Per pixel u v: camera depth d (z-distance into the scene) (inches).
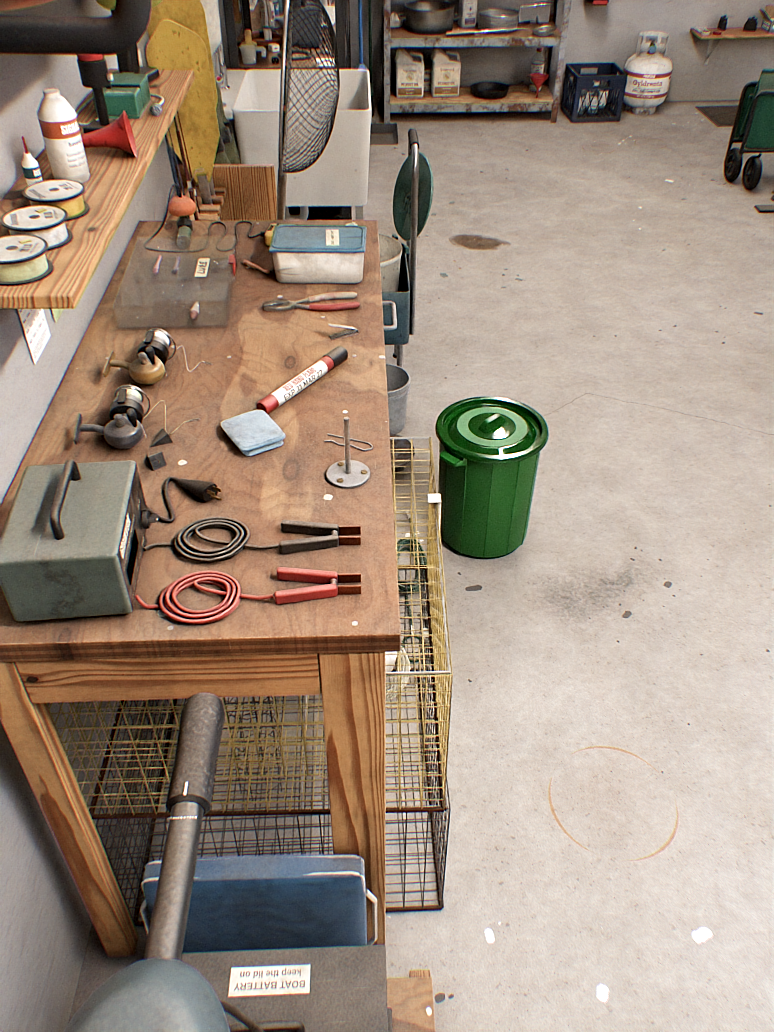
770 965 66.26
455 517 97.40
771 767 79.35
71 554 41.73
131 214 83.31
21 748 49.19
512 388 128.87
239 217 106.02
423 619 79.23
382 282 115.75
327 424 58.55
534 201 186.55
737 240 170.74
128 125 59.37
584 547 101.95
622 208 183.56
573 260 163.63
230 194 104.21
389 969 65.67
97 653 44.19
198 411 59.65
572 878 71.15
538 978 65.29
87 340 67.08
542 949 66.87
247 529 49.53
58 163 54.20
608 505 107.95
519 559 100.29
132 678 45.73
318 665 45.68
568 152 211.05
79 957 65.31
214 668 45.46
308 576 46.49
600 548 101.84
